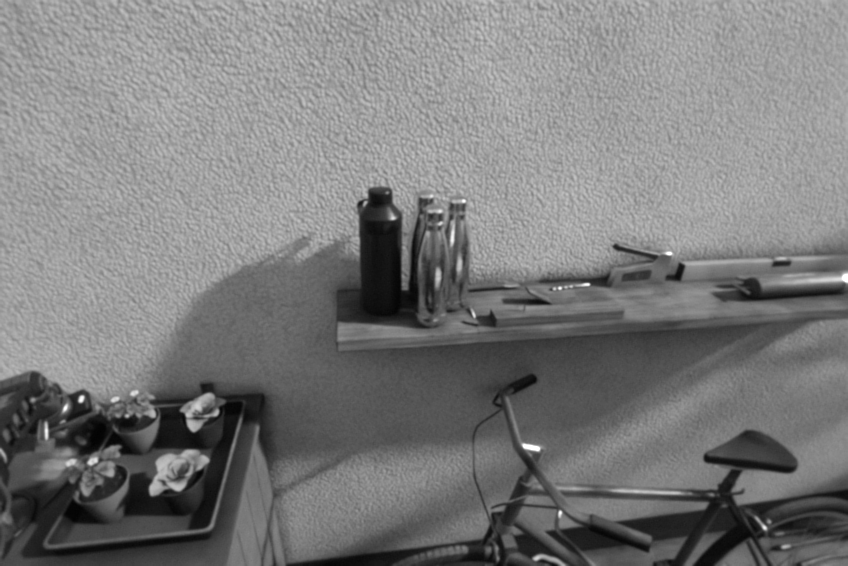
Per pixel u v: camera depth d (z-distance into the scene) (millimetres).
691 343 1366
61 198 925
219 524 875
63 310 1034
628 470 1604
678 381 1433
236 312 1100
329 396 1257
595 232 1142
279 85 889
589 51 942
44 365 1090
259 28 840
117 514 863
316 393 1246
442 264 899
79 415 932
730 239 1212
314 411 1274
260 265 1054
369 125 948
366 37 873
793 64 1017
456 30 889
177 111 884
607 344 1318
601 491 1099
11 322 1029
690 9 932
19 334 1045
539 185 1063
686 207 1147
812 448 1711
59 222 946
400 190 1021
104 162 906
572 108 992
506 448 1457
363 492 1455
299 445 1324
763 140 1092
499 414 1383
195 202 968
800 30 984
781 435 1644
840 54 1021
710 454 1120
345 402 1275
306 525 1489
